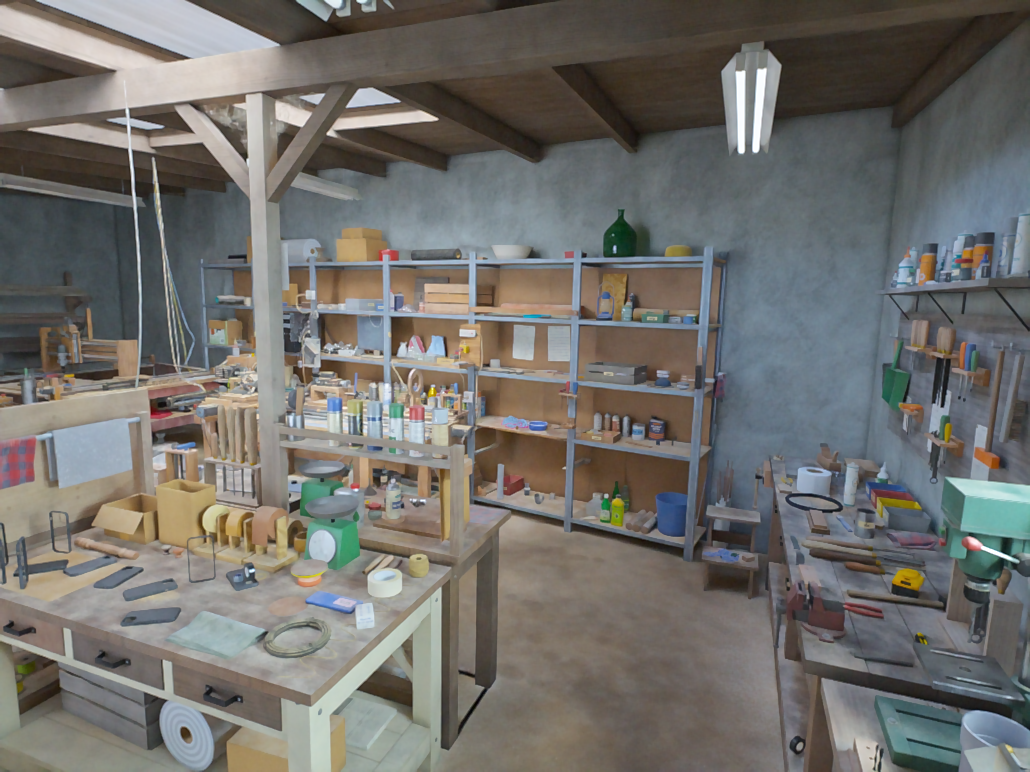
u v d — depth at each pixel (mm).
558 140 4762
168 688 1768
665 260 4076
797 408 4167
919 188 3191
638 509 4834
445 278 5555
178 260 7803
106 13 2412
